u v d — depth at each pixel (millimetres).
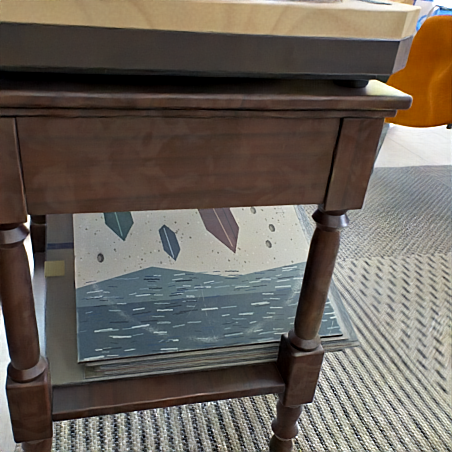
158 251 651
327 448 698
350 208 469
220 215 706
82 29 334
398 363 857
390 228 1295
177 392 557
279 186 443
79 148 387
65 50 338
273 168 433
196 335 582
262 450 688
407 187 1543
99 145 389
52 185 397
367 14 371
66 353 575
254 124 409
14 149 374
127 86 378
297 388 582
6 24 324
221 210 712
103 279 613
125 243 652
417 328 944
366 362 853
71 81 379
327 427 729
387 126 1527
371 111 419
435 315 983
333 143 433
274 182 440
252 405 755
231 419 729
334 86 427
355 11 368
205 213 705
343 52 381
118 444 681
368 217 1342
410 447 710
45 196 401
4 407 729
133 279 619
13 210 398
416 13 402
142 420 717
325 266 505
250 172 430
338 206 464
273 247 682
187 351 571
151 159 404
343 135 428
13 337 467
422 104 1371
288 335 570
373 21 374
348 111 415
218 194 434
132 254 642
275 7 354
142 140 395
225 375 585
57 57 340
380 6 389
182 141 402
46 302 613
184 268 640
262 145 420
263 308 618
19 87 353
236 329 594
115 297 599
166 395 553
